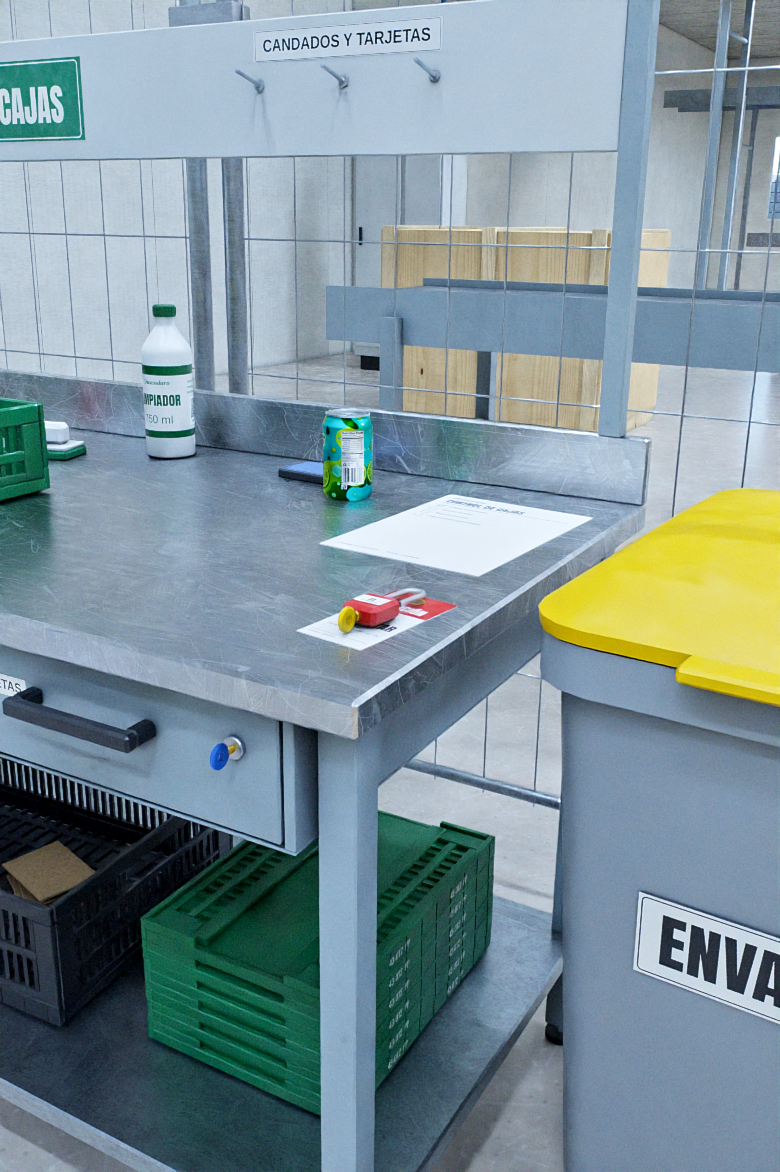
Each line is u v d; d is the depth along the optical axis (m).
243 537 1.302
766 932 0.931
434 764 2.089
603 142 1.357
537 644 1.433
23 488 1.465
